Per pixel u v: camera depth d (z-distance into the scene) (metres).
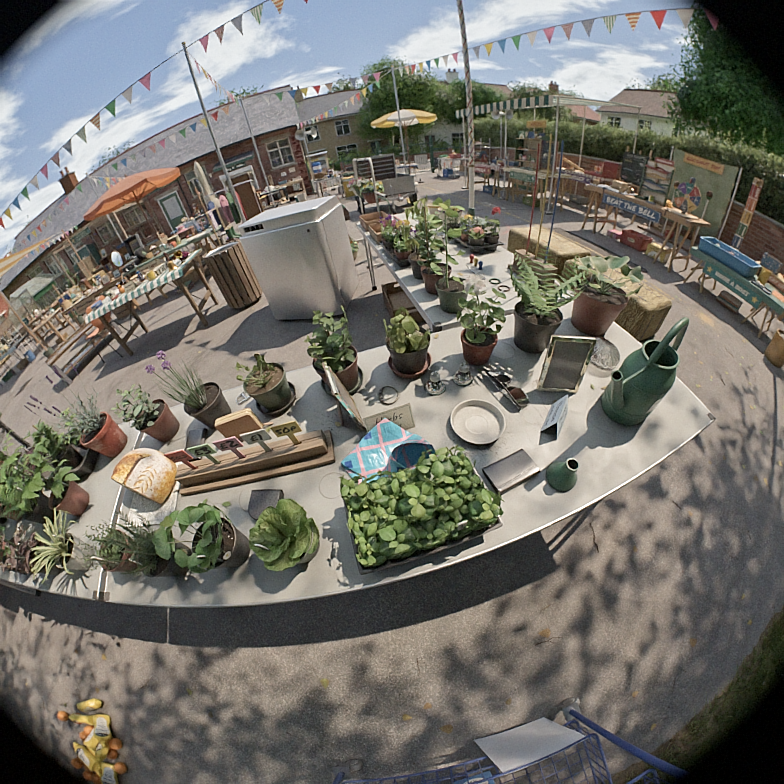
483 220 3.662
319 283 2.122
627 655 0.546
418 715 0.593
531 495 0.505
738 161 1.641
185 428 0.789
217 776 0.357
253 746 0.497
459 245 1.470
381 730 0.562
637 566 0.772
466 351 0.759
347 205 6.437
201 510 0.436
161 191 7.961
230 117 7.863
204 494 0.615
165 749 0.398
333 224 2.003
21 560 0.388
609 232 3.149
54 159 1.619
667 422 0.530
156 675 0.668
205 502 0.595
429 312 1.012
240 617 0.905
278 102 7.964
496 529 0.474
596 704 0.456
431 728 0.549
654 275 2.298
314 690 0.689
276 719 0.595
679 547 0.746
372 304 2.467
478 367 0.778
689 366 1.387
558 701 0.518
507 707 0.555
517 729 0.460
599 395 0.635
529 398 0.673
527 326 0.711
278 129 7.481
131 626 0.824
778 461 0.717
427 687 0.667
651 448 0.500
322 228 1.810
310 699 0.662
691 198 1.689
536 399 0.667
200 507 0.461
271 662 0.769
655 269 2.396
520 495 0.510
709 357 1.391
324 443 0.629
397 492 0.478
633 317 1.512
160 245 3.340
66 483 0.572
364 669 0.741
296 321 2.479
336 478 0.607
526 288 0.655
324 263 1.991
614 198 2.620
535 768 0.340
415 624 0.844
